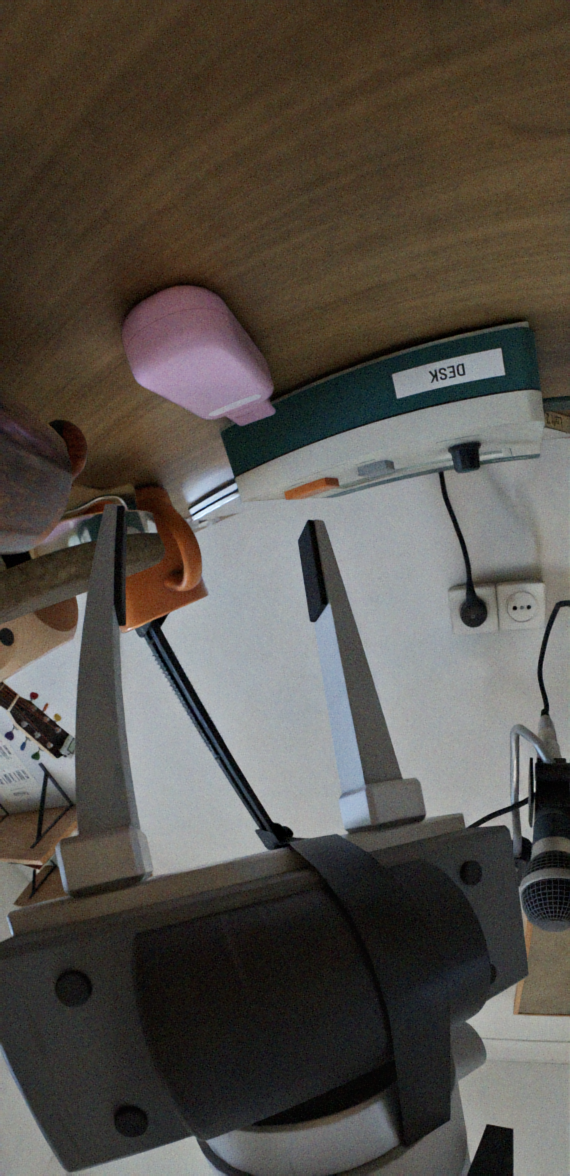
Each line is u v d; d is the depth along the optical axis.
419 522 0.418
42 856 0.855
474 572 0.455
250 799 0.538
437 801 0.772
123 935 0.054
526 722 0.608
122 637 0.601
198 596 0.243
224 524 0.443
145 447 0.127
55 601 0.146
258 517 0.433
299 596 0.519
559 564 0.421
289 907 0.064
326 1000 0.055
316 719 0.682
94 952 0.051
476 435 0.130
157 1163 1.621
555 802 0.287
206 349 0.056
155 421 0.106
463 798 0.753
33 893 1.336
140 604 0.217
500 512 0.389
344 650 0.096
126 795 0.068
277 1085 0.050
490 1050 1.845
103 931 0.052
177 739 0.774
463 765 0.697
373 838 0.097
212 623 0.567
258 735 0.732
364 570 0.478
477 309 0.075
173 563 0.216
